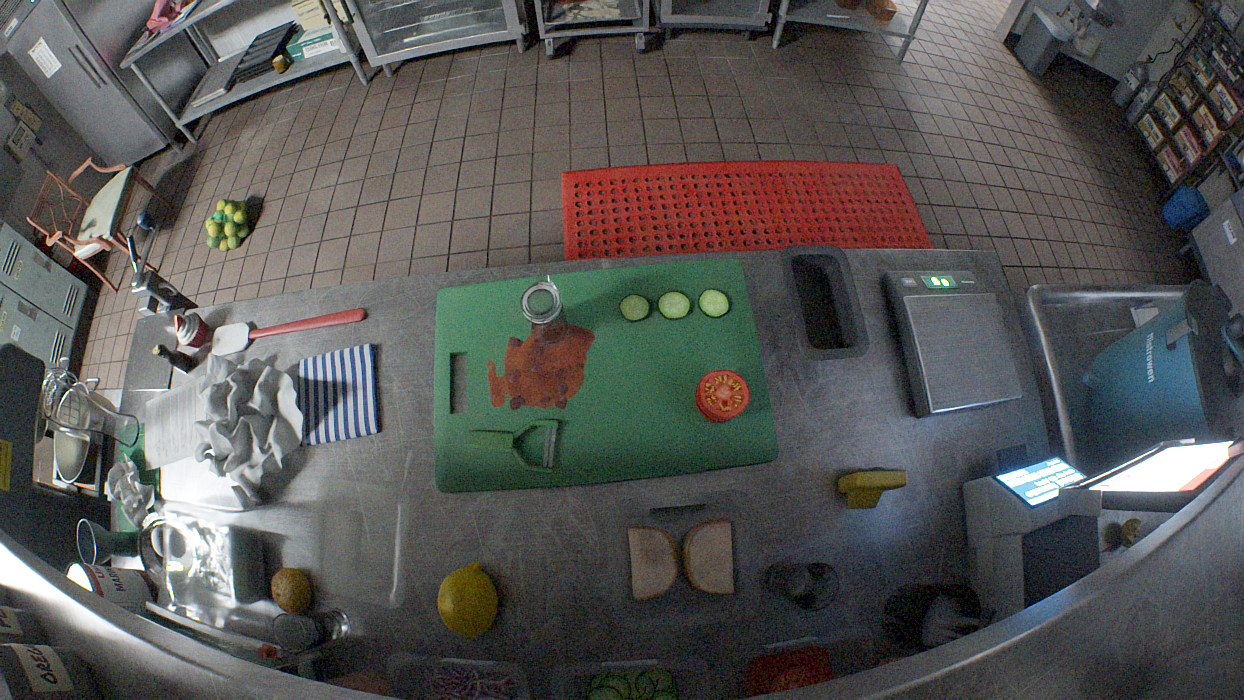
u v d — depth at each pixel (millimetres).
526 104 2126
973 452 633
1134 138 2247
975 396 607
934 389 614
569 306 723
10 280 1105
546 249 1833
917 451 641
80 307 1717
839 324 692
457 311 726
